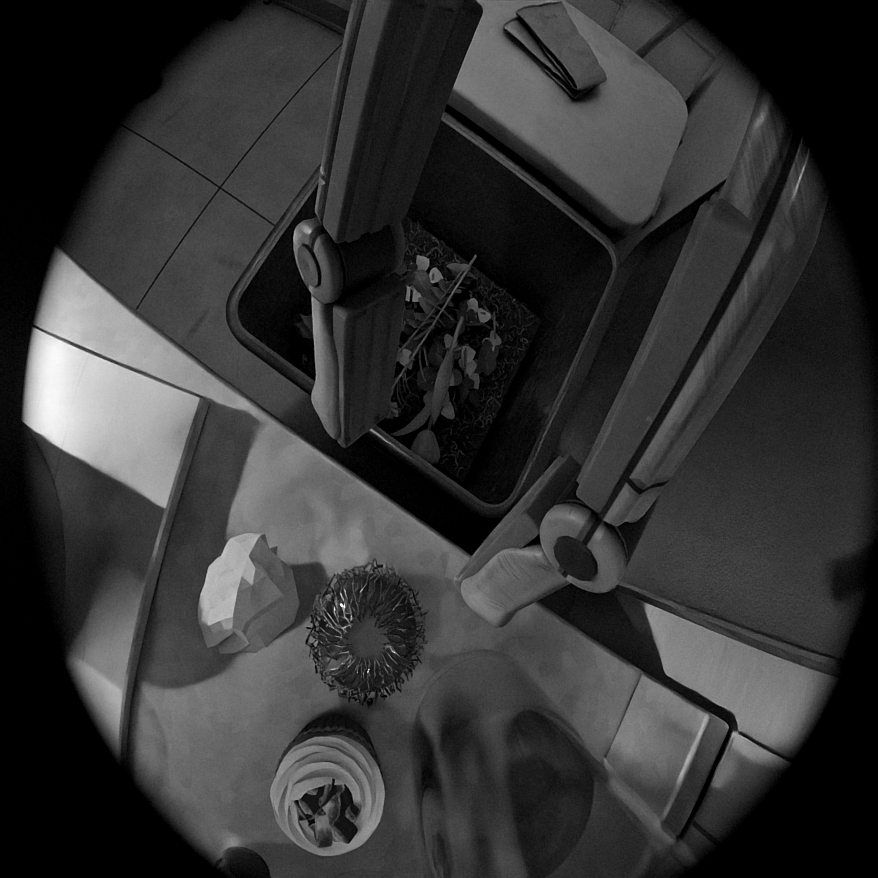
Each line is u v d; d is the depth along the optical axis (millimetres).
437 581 257
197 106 1148
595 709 268
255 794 220
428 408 707
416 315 720
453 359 738
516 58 610
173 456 222
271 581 203
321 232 57
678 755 212
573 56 594
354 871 225
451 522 1163
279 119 1197
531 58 616
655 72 685
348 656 212
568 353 635
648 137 647
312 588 242
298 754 196
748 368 311
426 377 724
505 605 71
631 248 984
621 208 623
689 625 295
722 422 312
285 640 236
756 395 291
